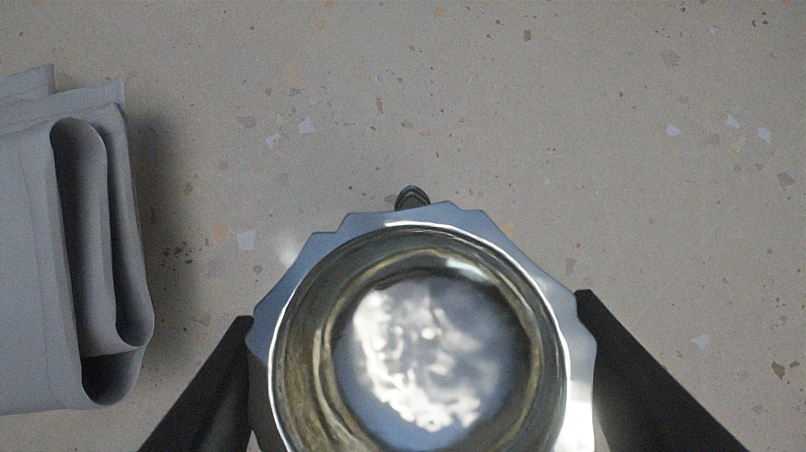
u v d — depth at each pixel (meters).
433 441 0.116
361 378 0.122
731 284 0.221
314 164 0.232
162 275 0.227
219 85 0.239
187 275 0.227
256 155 0.234
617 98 0.234
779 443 0.212
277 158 0.233
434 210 0.091
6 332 0.158
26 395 0.156
